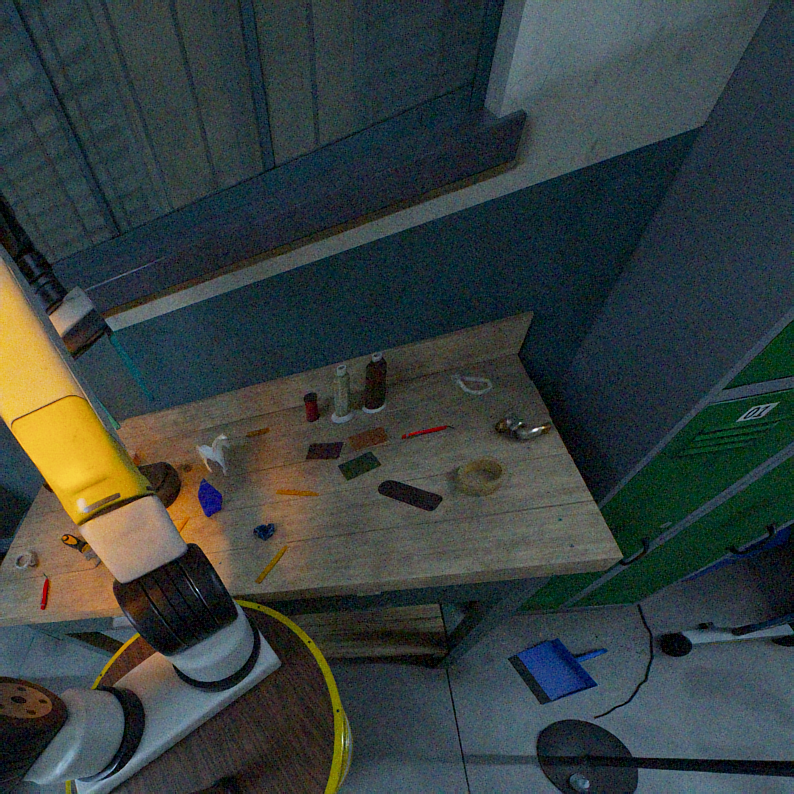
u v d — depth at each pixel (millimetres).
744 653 1086
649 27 419
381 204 545
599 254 610
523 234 589
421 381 792
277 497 741
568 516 544
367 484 689
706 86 455
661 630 1174
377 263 628
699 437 561
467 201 555
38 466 255
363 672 1381
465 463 616
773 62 404
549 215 567
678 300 528
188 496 825
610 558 497
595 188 539
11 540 1513
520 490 588
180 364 801
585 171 524
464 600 702
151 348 770
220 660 401
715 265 475
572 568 525
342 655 1186
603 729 1080
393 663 1366
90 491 259
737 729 1008
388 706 1296
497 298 672
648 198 548
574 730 1092
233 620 377
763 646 1081
